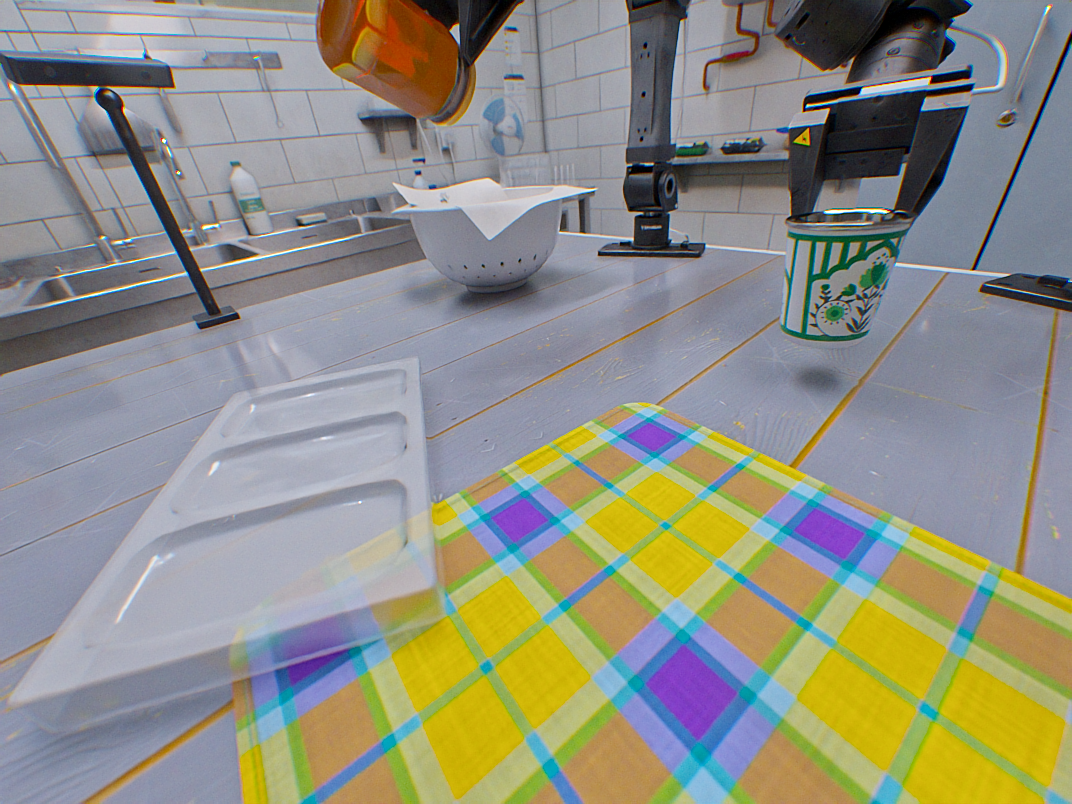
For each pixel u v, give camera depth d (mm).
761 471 263
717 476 263
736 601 193
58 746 169
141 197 1345
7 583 247
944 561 198
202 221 1471
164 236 1405
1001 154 925
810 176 327
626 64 1858
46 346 882
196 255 1415
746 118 1617
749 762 143
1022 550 202
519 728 158
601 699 164
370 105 1678
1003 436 272
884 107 304
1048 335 380
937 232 1057
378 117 1711
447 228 563
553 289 648
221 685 185
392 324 582
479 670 178
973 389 320
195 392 455
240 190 1446
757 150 1549
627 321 507
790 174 335
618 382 383
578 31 1951
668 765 144
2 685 193
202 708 177
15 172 1151
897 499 237
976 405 303
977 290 487
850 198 1490
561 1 1947
